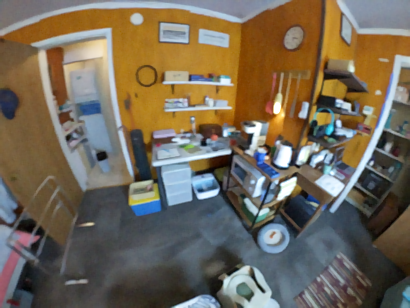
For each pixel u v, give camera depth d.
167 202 1.647
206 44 1.389
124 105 1.353
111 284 0.701
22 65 0.505
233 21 1.345
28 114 0.667
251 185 1.213
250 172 1.205
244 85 1.641
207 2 1.011
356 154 1.140
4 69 0.336
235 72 1.696
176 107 1.482
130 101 1.363
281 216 1.479
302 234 1.221
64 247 0.825
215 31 1.344
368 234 1.003
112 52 1.048
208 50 1.433
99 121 2.323
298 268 0.896
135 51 1.143
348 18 0.653
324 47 0.696
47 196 0.825
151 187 1.471
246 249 1.131
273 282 0.822
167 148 1.443
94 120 2.267
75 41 0.879
